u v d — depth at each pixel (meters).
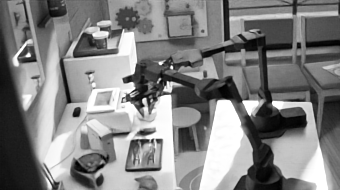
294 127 1.840
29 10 1.430
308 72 3.137
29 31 1.426
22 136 0.612
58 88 1.830
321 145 3.030
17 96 0.582
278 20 3.152
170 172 1.442
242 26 3.182
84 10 2.554
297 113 1.852
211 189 1.525
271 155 1.447
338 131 3.174
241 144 1.769
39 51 1.560
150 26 3.223
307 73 3.179
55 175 1.464
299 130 1.826
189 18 3.154
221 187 1.530
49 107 1.676
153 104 1.637
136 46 3.326
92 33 1.983
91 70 1.845
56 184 1.349
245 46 1.633
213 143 1.792
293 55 3.240
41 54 1.583
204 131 3.337
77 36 2.322
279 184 1.427
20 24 1.339
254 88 2.916
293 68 3.164
